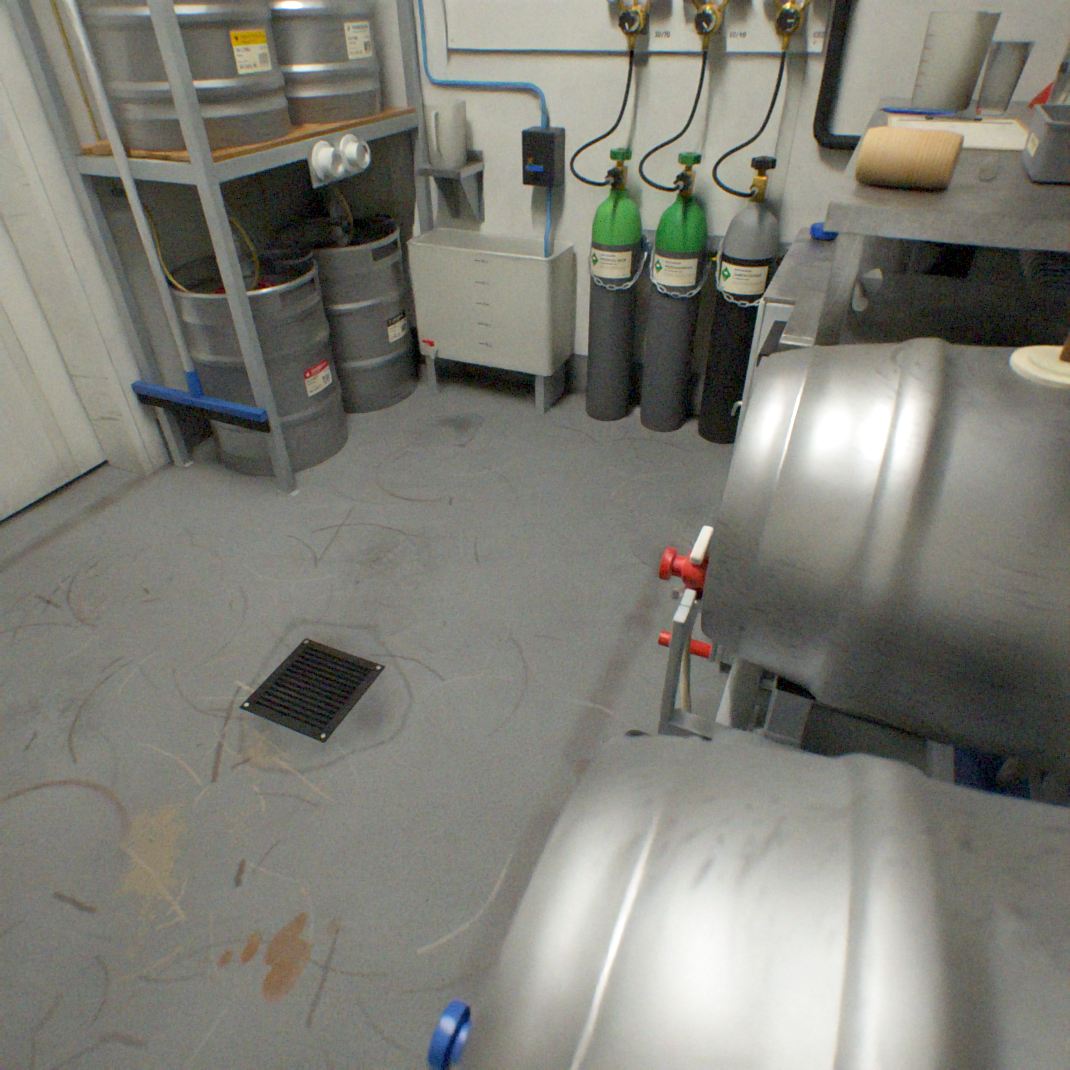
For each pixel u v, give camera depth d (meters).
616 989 0.264
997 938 0.256
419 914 1.088
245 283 1.910
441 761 1.302
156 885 1.130
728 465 2.085
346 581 1.705
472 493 1.993
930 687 0.616
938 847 0.287
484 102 2.070
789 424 0.645
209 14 1.467
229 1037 0.964
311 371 1.987
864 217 0.866
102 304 1.849
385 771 1.288
